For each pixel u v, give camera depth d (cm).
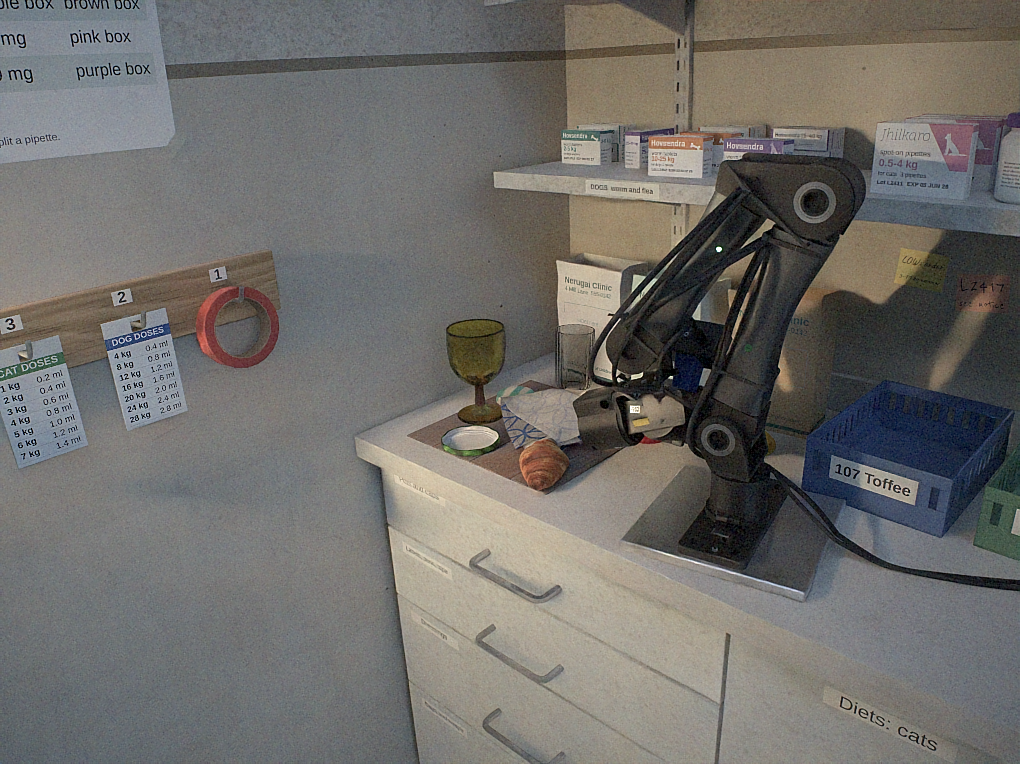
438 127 116.0
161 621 101.0
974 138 76.5
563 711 106.0
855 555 82.2
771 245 72.7
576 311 130.5
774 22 106.2
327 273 107.8
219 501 103.5
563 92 134.1
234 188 95.1
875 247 106.1
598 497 96.7
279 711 119.2
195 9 86.5
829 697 74.1
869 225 105.8
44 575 88.5
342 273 109.6
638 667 92.4
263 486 108.1
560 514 93.5
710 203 74.5
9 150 76.3
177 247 91.6
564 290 130.8
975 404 99.3
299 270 104.5
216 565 105.3
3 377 77.2
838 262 110.5
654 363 90.3
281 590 114.3
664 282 70.4
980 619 71.3
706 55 114.7
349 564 123.0
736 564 78.9
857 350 112.4
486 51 119.4
